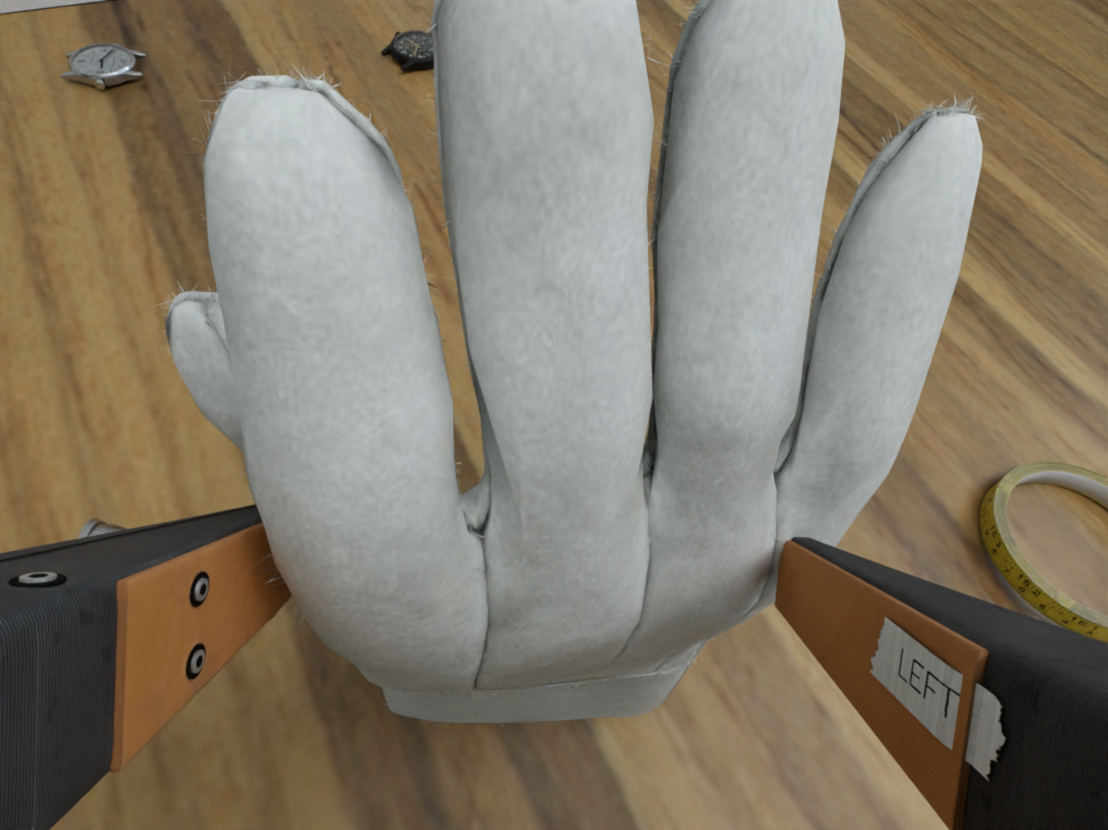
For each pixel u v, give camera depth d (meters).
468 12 0.068
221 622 0.093
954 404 0.373
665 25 0.553
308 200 0.073
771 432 0.105
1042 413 0.376
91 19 0.475
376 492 0.089
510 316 0.086
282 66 0.470
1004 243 0.451
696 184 0.087
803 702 0.280
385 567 0.096
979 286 0.426
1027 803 0.065
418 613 0.104
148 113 0.430
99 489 0.297
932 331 0.110
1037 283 0.433
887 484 0.341
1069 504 0.346
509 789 0.252
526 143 0.075
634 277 0.087
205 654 0.089
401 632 0.107
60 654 0.063
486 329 0.088
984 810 0.071
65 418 0.313
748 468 0.108
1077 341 0.409
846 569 0.107
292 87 0.072
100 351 0.334
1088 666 0.066
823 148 0.087
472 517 0.108
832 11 0.079
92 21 0.474
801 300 0.097
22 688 0.059
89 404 0.318
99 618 0.068
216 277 0.077
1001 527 0.318
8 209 0.376
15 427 0.308
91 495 0.295
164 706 0.080
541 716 0.254
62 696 0.064
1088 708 0.060
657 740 0.267
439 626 0.111
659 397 0.105
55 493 0.294
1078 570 0.327
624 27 0.072
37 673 0.061
